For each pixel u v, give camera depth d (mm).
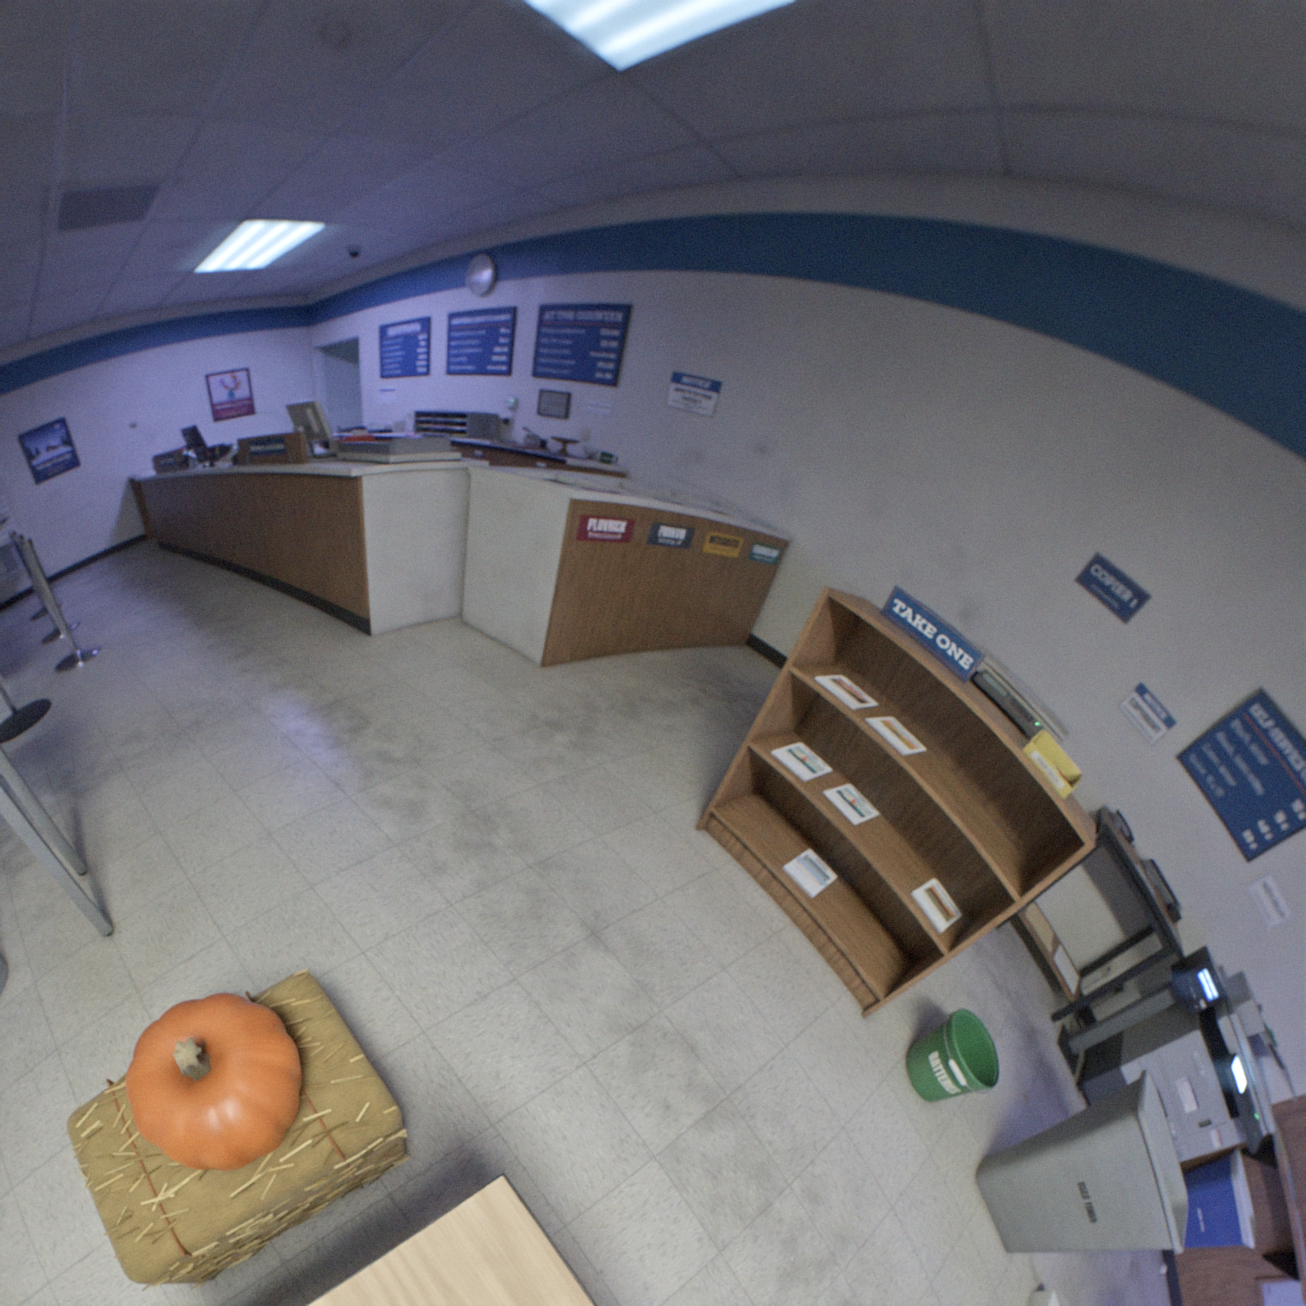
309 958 1400
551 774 1605
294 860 1489
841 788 1128
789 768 1130
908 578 895
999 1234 1220
